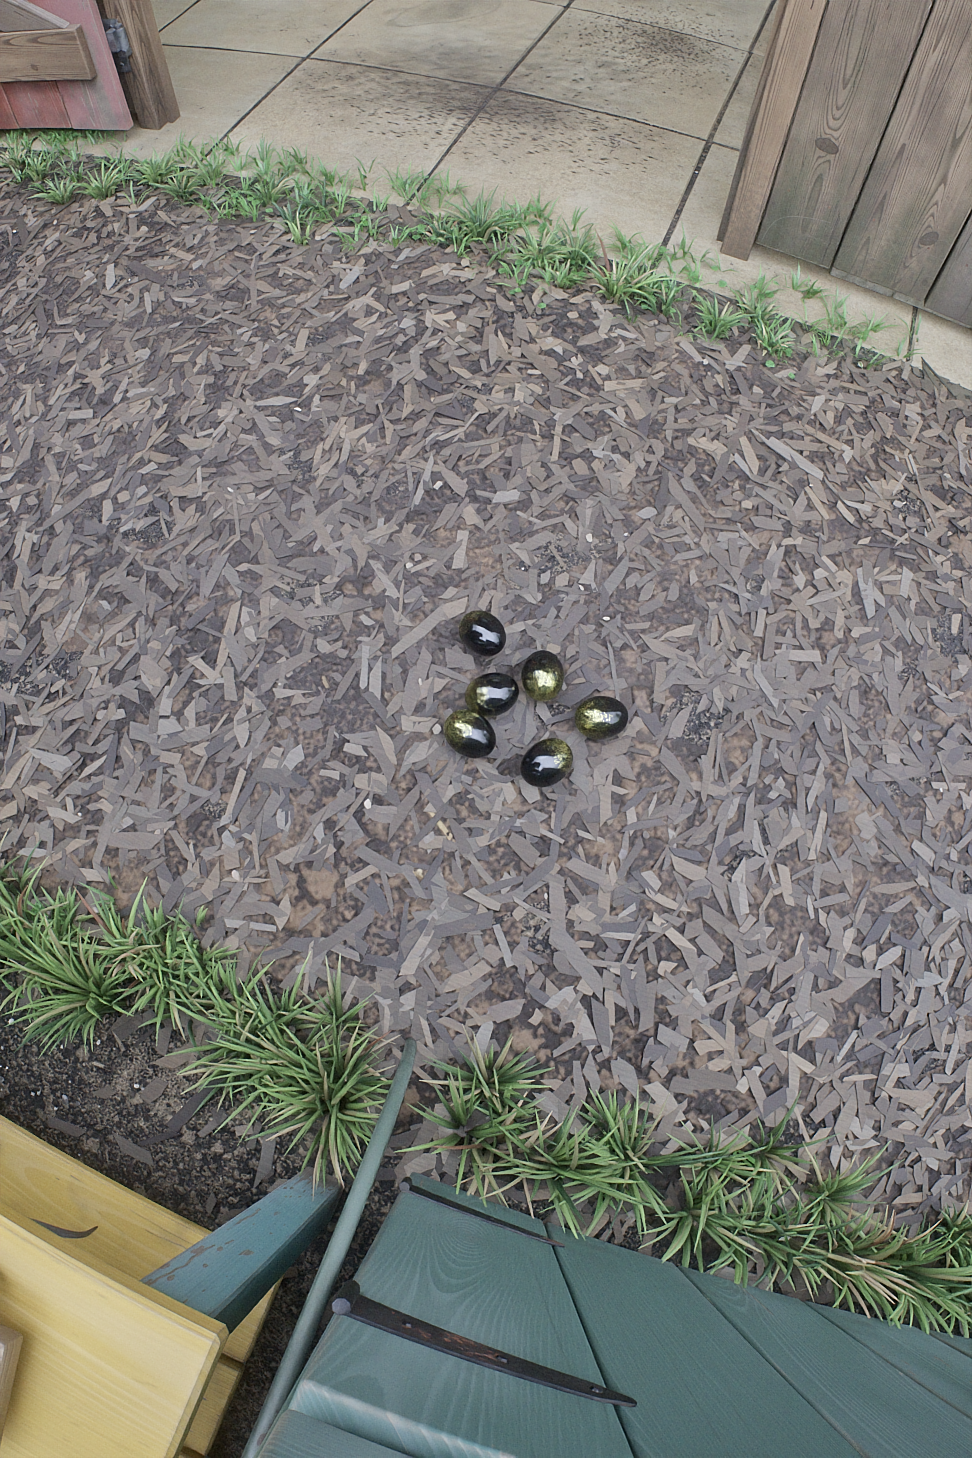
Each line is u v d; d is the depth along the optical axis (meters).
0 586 0.980
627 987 0.827
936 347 1.157
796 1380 0.397
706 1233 0.742
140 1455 0.270
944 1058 0.800
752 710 0.938
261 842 0.874
